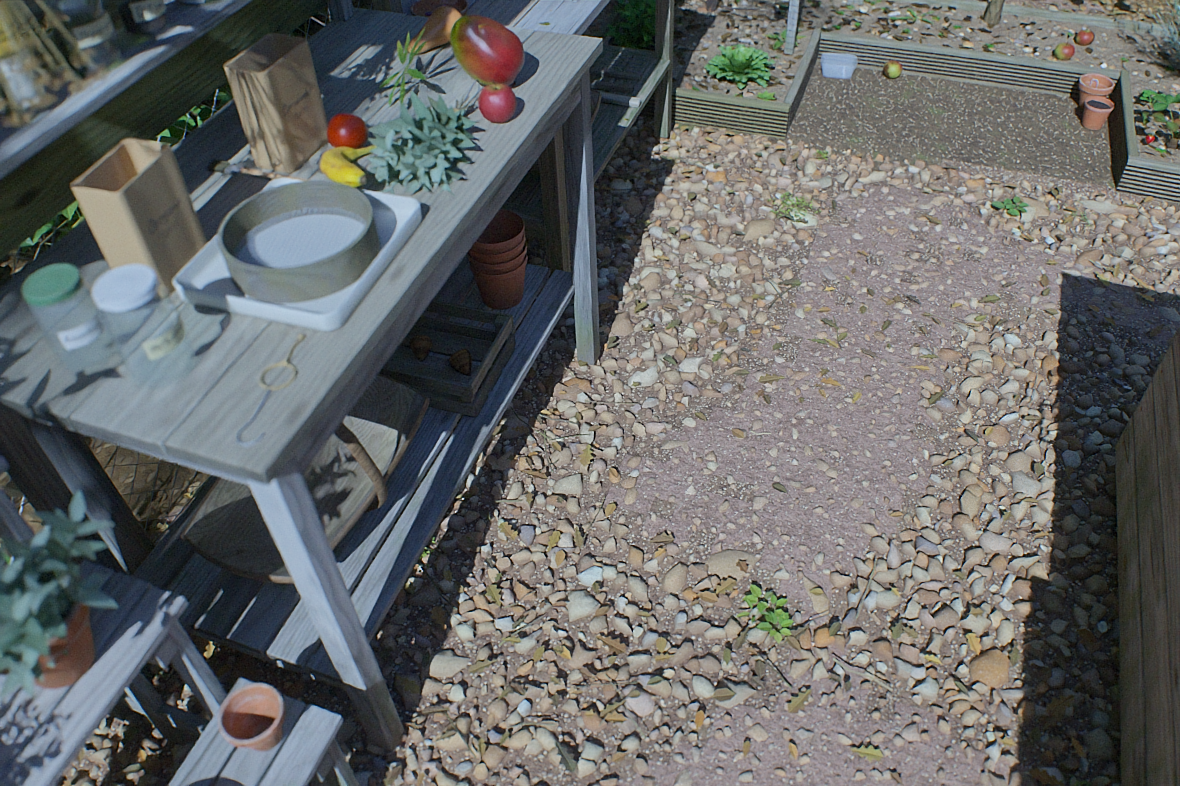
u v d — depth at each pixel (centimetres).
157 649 122.5
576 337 224.9
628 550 193.3
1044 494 198.3
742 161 296.0
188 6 138.3
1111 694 167.2
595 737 166.0
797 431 212.8
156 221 121.4
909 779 156.9
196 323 122.2
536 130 156.2
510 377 193.4
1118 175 278.7
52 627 105.8
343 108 161.2
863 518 195.5
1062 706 163.2
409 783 161.0
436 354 199.0
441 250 133.2
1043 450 208.8
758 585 186.2
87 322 112.3
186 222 127.2
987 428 210.1
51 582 101.5
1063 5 369.1
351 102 162.6
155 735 167.3
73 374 116.1
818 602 182.2
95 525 107.8
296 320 119.9
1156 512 164.0
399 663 176.7
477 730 167.5
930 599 182.2
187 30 132.3
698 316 244.2
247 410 110.6
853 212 271.8
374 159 138.8
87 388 114.2
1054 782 154.5
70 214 192.6
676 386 226.8
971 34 334.4
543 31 179.7
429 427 184.3
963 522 193.5
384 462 170.1
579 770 159.6
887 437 210.8
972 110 310.7
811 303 244.1
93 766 164.5
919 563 188.4
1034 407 218.0
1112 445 208.7
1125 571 172.8
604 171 289.4
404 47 177.0
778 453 208.7
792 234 268.1
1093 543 189.2
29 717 113.7
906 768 158.2
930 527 194.9
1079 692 168.2
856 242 261.9
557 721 168.3
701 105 304.1
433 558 193.4
